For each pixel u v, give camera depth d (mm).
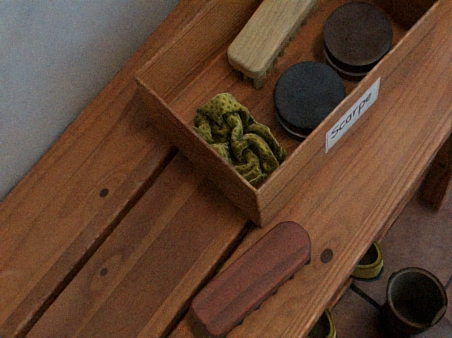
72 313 762
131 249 782
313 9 864
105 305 763
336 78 797
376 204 791
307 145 730
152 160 815
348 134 808
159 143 821
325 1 870
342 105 737
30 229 792
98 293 768
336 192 797
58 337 754
